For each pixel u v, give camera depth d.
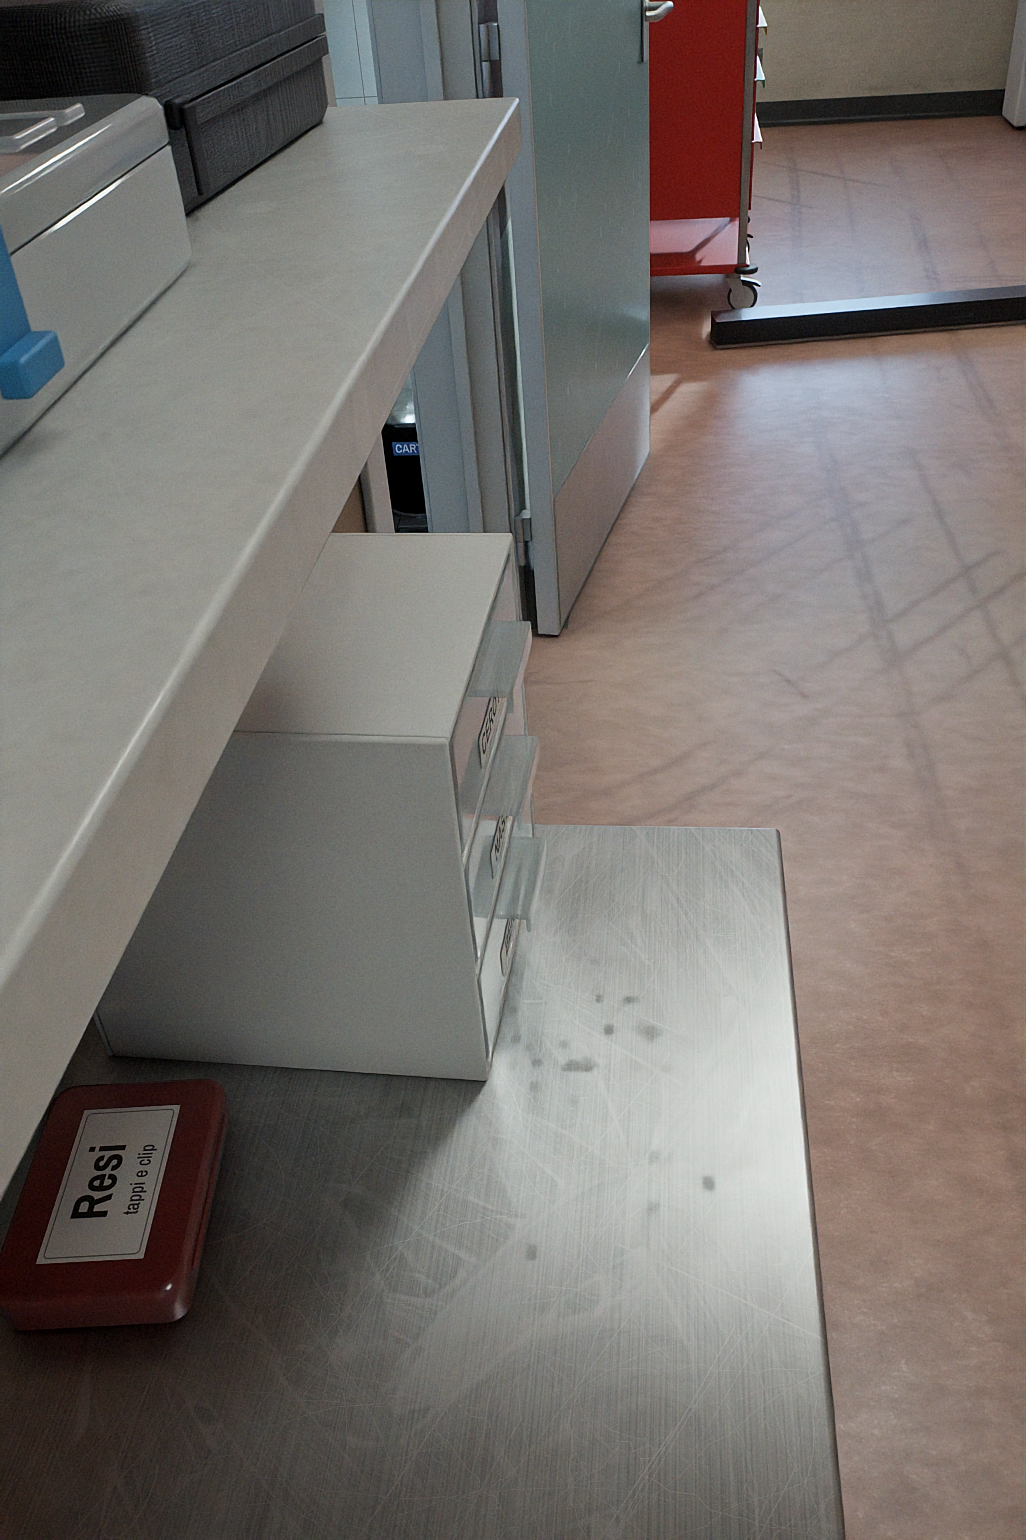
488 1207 0.551
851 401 3.532
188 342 0.289
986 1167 1.539
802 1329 0.497
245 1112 0.601
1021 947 1.827
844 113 6.655
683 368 3.830
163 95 0.361
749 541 2.896
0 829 0.147
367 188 0.406
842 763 2.204
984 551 2.785
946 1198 1.508
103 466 0.233
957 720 2.284
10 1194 0.572
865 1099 1.631
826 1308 1.408
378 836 0.520
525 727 0.694
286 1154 0.580
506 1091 0.601
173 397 0.261
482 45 1.971
